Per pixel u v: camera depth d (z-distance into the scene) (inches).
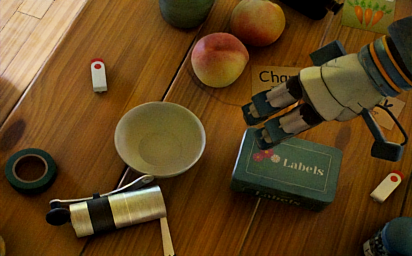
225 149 34.23
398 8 40.29
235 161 33.92
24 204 31.72
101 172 32.94
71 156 33.24
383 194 33.25
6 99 67.26
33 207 31.68
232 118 35.22
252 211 32.58
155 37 37.54
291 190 31.21
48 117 34.27
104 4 38.43
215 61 33.82
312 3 37.74
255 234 31.97
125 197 30.43
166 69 36.47
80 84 35.48
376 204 33.37
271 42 36.49
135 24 37.88
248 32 35.62
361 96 22.36
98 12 38.09
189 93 35.79
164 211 30.59
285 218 32.54
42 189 31.75
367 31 39.14
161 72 36.34
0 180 32.24
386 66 21.72
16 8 73.33
